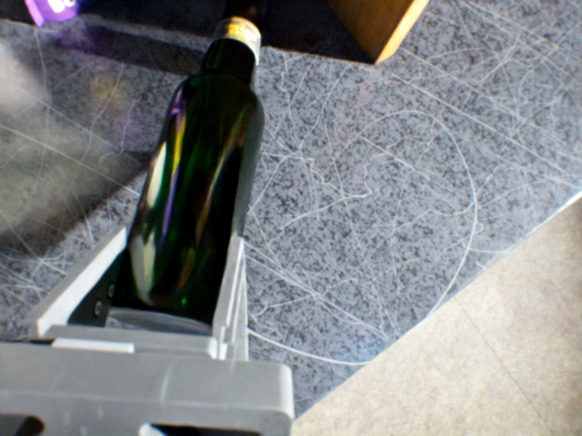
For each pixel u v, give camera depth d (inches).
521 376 46.25
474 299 46.95
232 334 5.89
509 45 13.27
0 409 4.15
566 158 12.92
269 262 11.59
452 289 11.99
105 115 11.72
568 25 13.59
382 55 12.20
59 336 5.13
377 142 12.39
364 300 11.70
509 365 46.29
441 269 12.04
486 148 12.70
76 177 11.41
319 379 11.28
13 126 11.43
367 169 12.24
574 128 13.09
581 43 13.54
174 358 4.80
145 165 11.63
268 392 4.47
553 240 48.86
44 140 11.46
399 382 44.88
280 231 11.74
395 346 45.37
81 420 4.23
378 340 11.58
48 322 5.25
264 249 11.63
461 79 12.94
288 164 12.03
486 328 46.62
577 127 13.10
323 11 12.81
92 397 4.14
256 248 11.61
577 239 49.16
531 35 13.40
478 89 12.95
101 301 7.05
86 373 4.42
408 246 12.04
